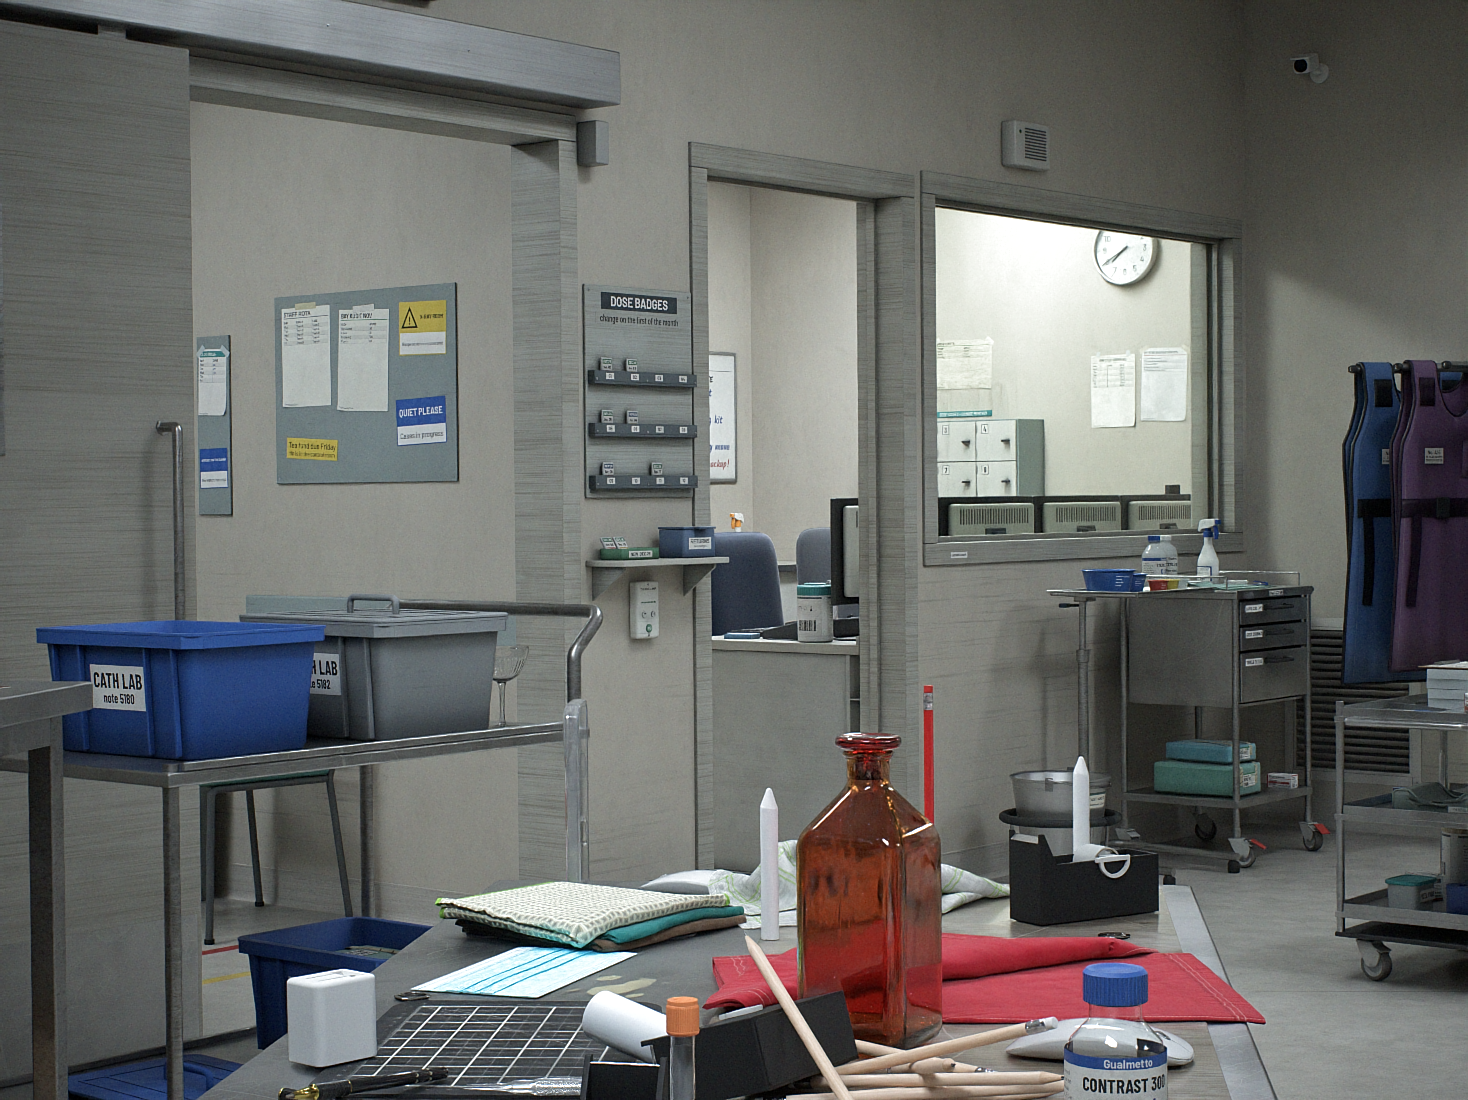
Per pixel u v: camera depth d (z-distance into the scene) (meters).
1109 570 7.943
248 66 5.747
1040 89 8.264
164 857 3.840
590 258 6.634
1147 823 8.808
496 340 7.047
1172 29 8.906
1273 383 9.260
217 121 7.774
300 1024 1.534
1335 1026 5.782
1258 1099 1.436
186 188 5.524
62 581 5.286
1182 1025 1.632
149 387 5.452
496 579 7.068
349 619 4.262
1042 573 8.294
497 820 7.088
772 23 7.204
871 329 7.731
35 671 5.237
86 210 5.325
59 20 5.312
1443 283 8.842
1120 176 8.647
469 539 7.131
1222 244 9.252
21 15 5.254
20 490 5.206
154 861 5.471
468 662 4.377
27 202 5.214
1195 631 8.325
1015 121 8.057
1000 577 8.107
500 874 7.085
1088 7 8.484
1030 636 8.242
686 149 6.923
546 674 6.594
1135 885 2.057
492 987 1.774
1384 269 8.978
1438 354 8.859
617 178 6.711
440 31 6.045
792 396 11.738
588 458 6.618
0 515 5.170
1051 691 8.340
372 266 7.355
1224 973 1.813
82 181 5.317
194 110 7.841
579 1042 1.591
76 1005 5.319
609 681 6.701
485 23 6.335
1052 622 8.342
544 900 1.987
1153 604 8.422
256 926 7.274
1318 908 7.413
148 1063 4.359
